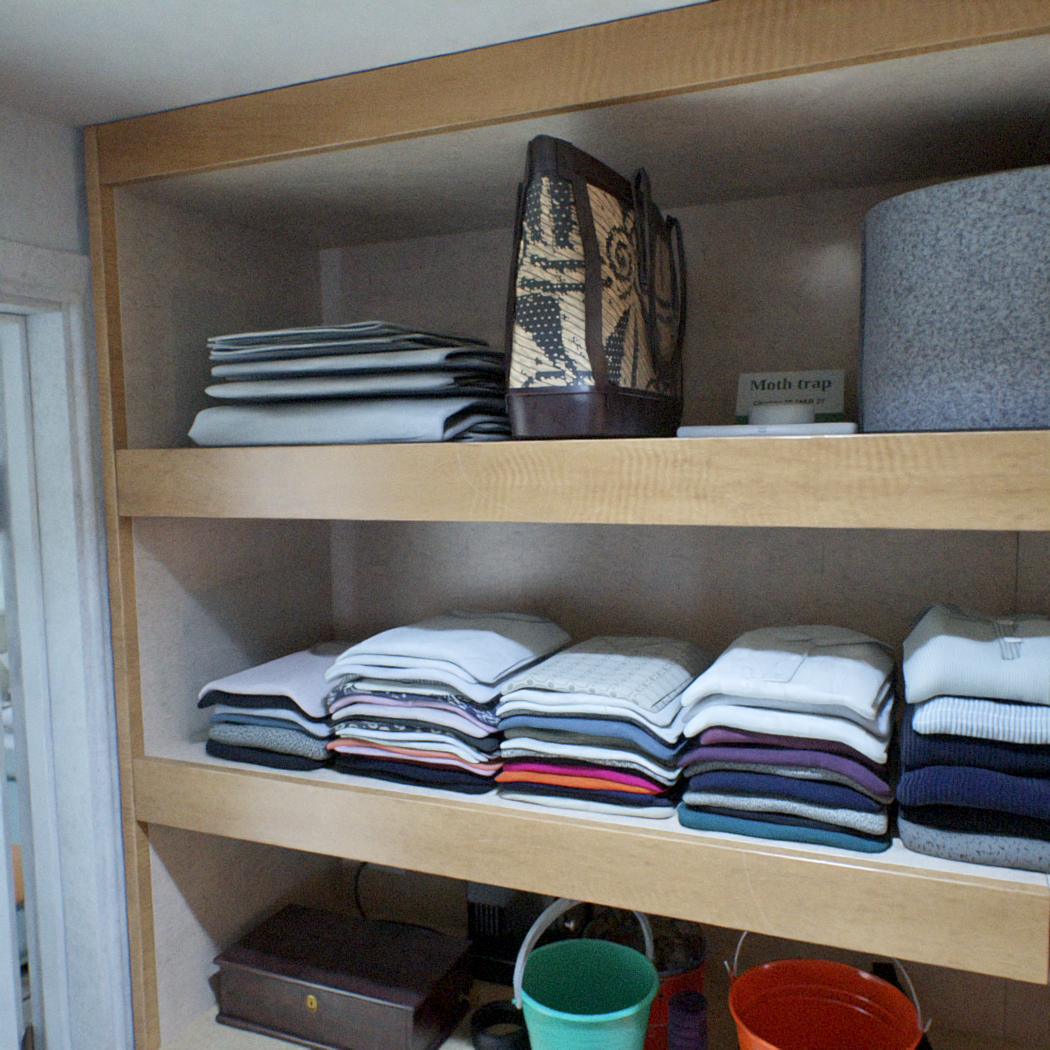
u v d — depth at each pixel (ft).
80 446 3.782
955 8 2.503
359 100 3.222
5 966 3.970
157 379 3.994
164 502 3.714
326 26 2.877
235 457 3.559
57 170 3.677
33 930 4.082
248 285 4.511
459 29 2.914
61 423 3.758
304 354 3.631
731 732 3.037
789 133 3.261
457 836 3.324
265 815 3.653
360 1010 3.944
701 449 2.869
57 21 2.811
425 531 4.919
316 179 3.712
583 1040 3.406
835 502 2.731
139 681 3.933
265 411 3.573
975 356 2.893
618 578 4.529
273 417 3.529
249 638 4.563
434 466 3.232
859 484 2.701
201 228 4.216
